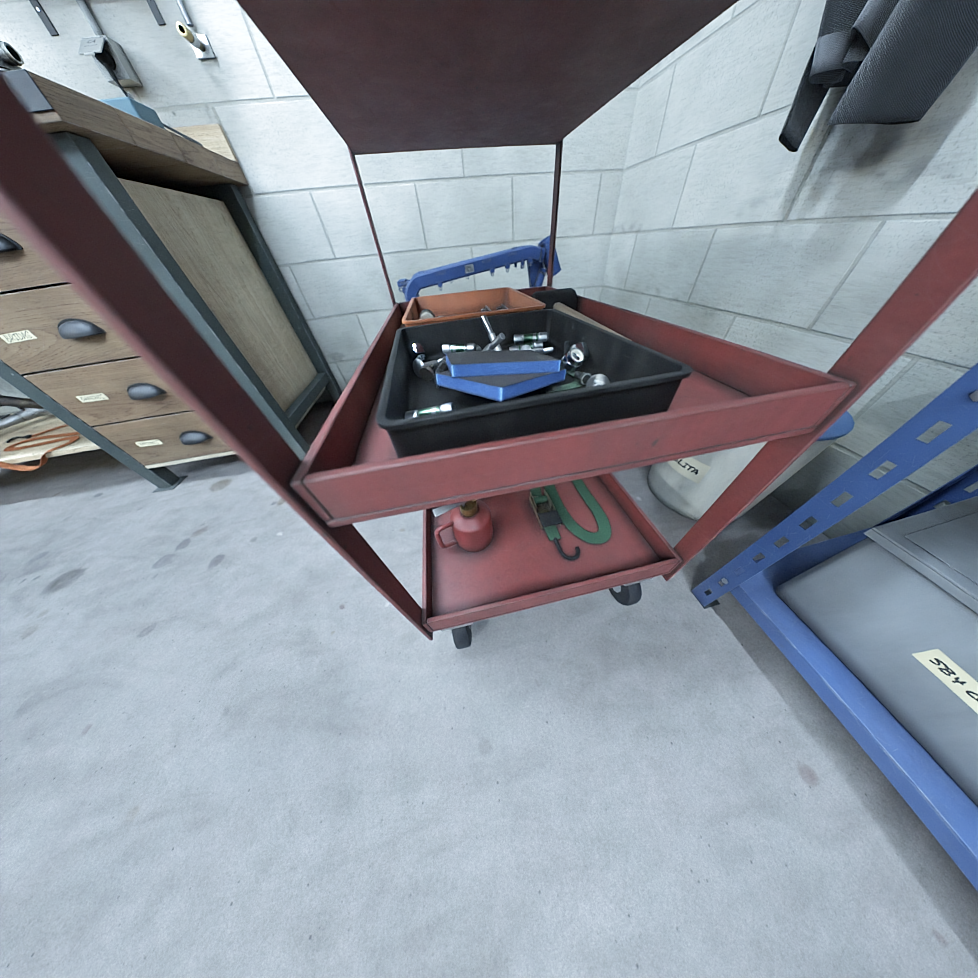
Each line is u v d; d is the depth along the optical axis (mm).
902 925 252
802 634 374
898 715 294
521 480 184
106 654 527
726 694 417
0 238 472
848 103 381
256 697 460
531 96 335
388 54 240
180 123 739
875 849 292
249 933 285
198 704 457
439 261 1097
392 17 200
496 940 275
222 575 653
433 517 548
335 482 152
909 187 406
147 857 330
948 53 306
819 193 513
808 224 539
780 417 195
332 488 155
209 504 858
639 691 430
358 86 283
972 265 133
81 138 438
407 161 887
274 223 924
